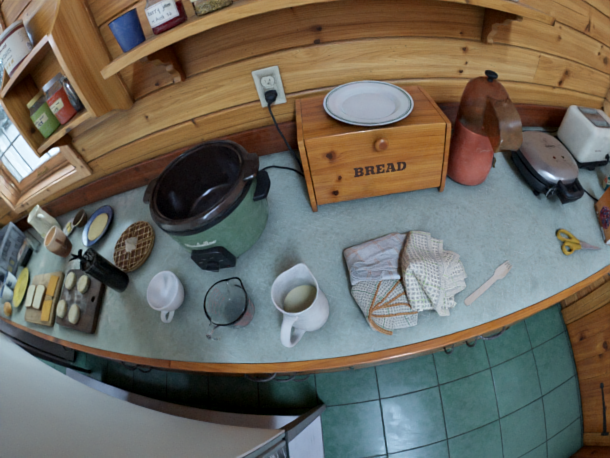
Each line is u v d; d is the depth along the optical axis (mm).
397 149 541
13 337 693
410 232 549
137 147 700
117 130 628
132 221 724
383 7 466
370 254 525
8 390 90
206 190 654
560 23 400
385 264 500
